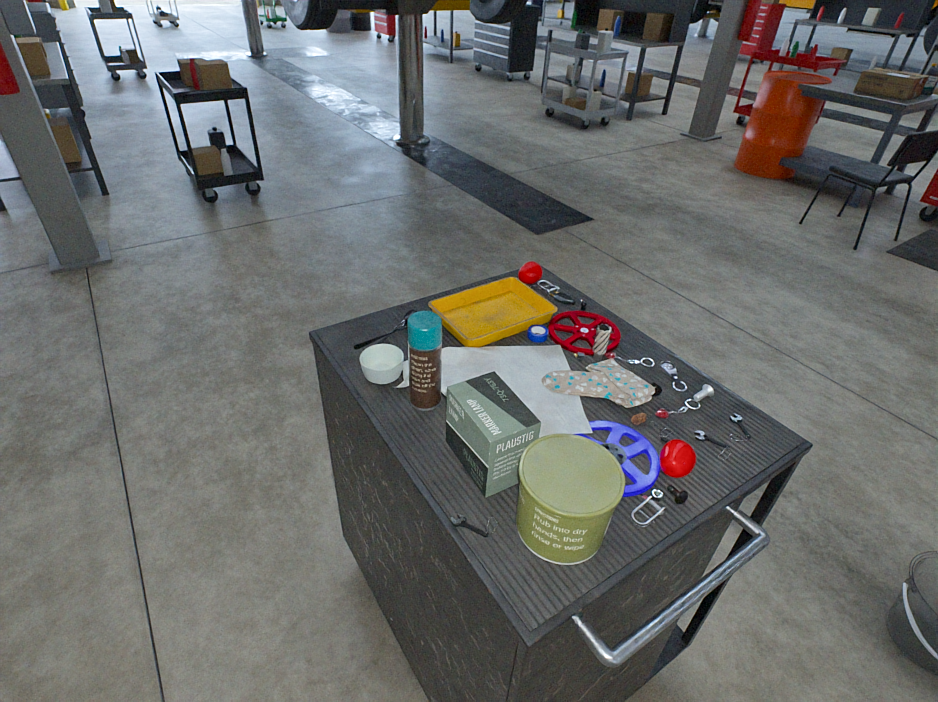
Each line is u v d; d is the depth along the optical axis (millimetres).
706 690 1603
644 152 5918
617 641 1038
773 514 2119
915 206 4879
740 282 3624
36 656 1613
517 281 1476
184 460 2231
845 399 2692
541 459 840
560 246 3967
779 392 2717
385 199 4573
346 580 1837
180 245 3766
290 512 2047
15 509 2016
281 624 1712
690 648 1698
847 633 1754
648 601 1009
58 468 2176
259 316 3096
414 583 1188
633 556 858
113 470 2177
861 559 1973
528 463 832
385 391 1152
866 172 4054
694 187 5079
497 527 892
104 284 3316
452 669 1132
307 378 2674
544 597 798
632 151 5932
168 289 3296
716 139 6439
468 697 1091
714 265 3810
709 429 1094
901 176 4006
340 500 1657
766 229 4349
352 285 3412
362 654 1649
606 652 812
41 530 1950
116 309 3102
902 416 2606
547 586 812
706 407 1147
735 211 4634
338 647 1663
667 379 1218
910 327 3248
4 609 1721
